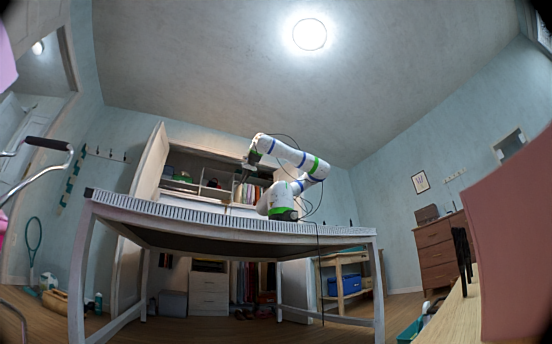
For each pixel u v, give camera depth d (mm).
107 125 1700
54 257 847
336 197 3013
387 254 2337
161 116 2152
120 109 1874
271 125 2455
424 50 1232
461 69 1239
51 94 1240
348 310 1754
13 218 434
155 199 1619
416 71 1497
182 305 1539
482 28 630
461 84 1426
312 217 2570
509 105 787
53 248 874
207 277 1921
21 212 541
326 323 1406
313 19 1150
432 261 1368
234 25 1256
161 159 1876
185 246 1188
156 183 1775
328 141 2757
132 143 1803
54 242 904
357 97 1982
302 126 2475
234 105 2122
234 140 2550
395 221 2361
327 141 2757
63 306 516
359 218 3044
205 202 1904
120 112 1860
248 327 1421
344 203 3047
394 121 2281
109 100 1725
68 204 1140
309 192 2764
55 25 374
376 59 1489
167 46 1331
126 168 1657
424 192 2001
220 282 1961
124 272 1021
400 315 1097
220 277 1991
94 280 1025
